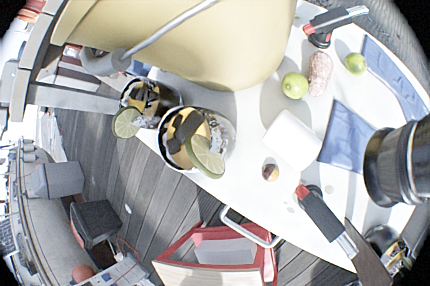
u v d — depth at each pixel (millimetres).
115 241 1351
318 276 555
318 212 140
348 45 153
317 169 198
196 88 276
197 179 279
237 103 247
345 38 153
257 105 234
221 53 112
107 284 744
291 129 164
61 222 1286
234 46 104
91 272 869
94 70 78
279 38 117
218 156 163
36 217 901
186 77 183
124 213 1197
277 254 687
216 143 159
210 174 132
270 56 146
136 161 1083
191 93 281
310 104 200
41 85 163
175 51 99
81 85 1165
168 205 974
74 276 676
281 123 168
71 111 1892
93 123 1416
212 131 154
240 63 139
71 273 761
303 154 160
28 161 1422
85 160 1542
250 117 240
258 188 236
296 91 177
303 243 200
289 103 214
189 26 70
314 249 190
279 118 170
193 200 893
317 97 194
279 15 78
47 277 427
